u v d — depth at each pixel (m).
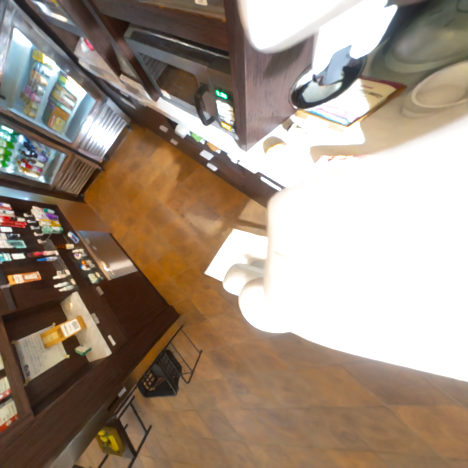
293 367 1.185
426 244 0.062
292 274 0.103
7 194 1.497
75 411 0.707
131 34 0.502
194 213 1.536
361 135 0.443
